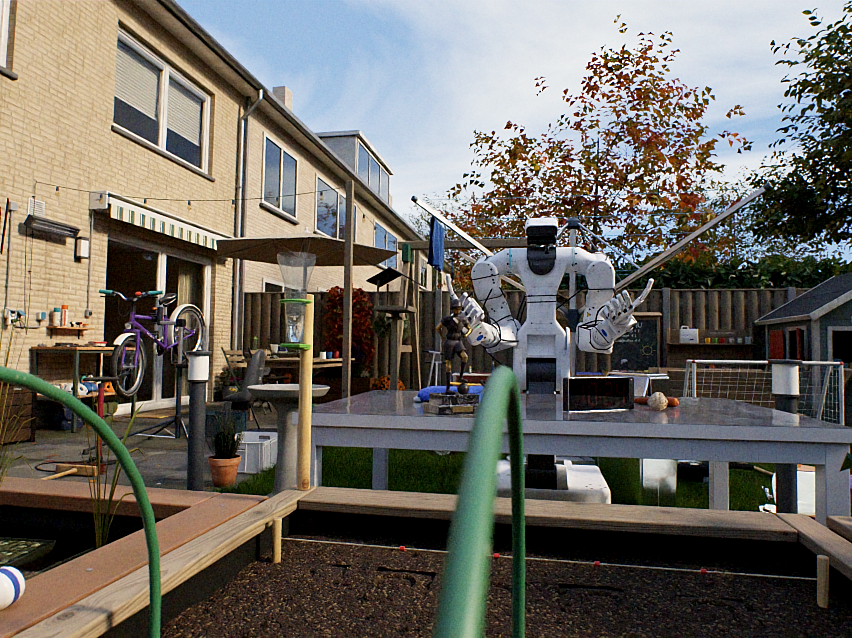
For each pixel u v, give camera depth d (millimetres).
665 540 1091
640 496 2923
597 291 2221
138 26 7436
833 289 7247
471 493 174
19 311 5659
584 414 1458
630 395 1591
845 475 1232
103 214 6868
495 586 926
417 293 9183
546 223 2211
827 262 8875
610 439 1315
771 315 8047
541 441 1339
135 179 7413
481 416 216
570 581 942
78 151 6481
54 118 6150
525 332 2260
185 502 1227
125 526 1284
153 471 4035
